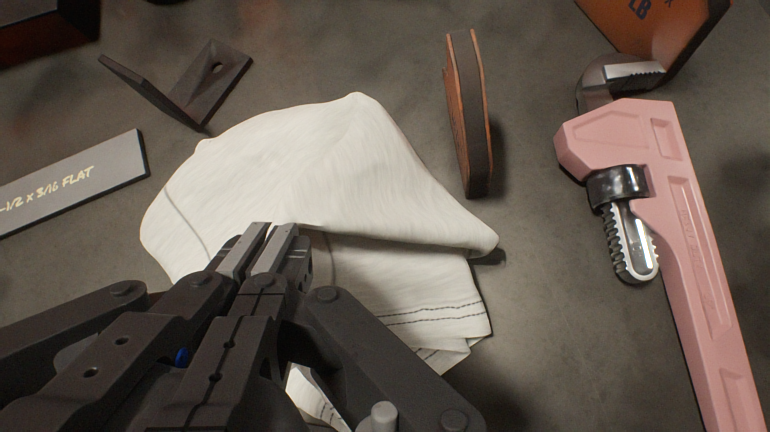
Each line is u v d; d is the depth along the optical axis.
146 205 0.290
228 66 0.307
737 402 0.202
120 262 0.280
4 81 0.338
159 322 0.094
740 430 0.199
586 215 0.250
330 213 0.167
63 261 0.286
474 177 0.229
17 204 0.298
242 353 0.086
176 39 0.326
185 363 0.102
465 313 0.225
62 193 0.296
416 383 0.087
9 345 0.094
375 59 0.298
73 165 0.301
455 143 0.263
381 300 0.208
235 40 0.318
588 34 0.282
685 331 0.216
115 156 0.298
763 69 0.260
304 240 0.152
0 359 0.090
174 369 0.091
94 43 0.336
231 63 0.307
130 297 0.111
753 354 0.219
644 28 0.244
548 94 0.274
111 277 0.278
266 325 0.095
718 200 0.242
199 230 0.265
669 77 0.258
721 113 0.256
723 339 0.207
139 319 0.095
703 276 0.217
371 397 0.090
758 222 0.236
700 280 0.217
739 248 0.234
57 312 0.105
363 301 0.205
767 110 0.253
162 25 0.332
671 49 0.234
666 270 0.226
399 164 0.210
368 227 0.175
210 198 0.263
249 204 0.258
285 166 0.249
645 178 0.228
